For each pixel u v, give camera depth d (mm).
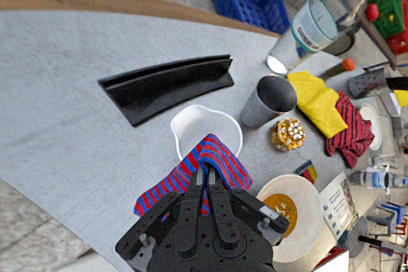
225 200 81
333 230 442
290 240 297
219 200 78
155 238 53
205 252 64
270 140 210
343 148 330
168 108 61
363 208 552
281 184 224
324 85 203
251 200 102
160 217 52
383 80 208
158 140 74
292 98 138
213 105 106
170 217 67
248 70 102
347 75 243
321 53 154
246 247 81
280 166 249
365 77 222
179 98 63
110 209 53
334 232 449
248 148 188
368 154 468
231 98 118
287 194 264
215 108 111
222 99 109
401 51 416
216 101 105
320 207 287
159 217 51
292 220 298
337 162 364
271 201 246
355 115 291
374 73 201
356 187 472
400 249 1224
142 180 79
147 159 74
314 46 81
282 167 253
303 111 217
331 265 635
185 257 53
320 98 208
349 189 441
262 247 88
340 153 360
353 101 311
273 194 244
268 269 64
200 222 69
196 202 67
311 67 168
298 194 268
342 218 459
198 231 66
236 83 106
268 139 206
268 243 93
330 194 383
